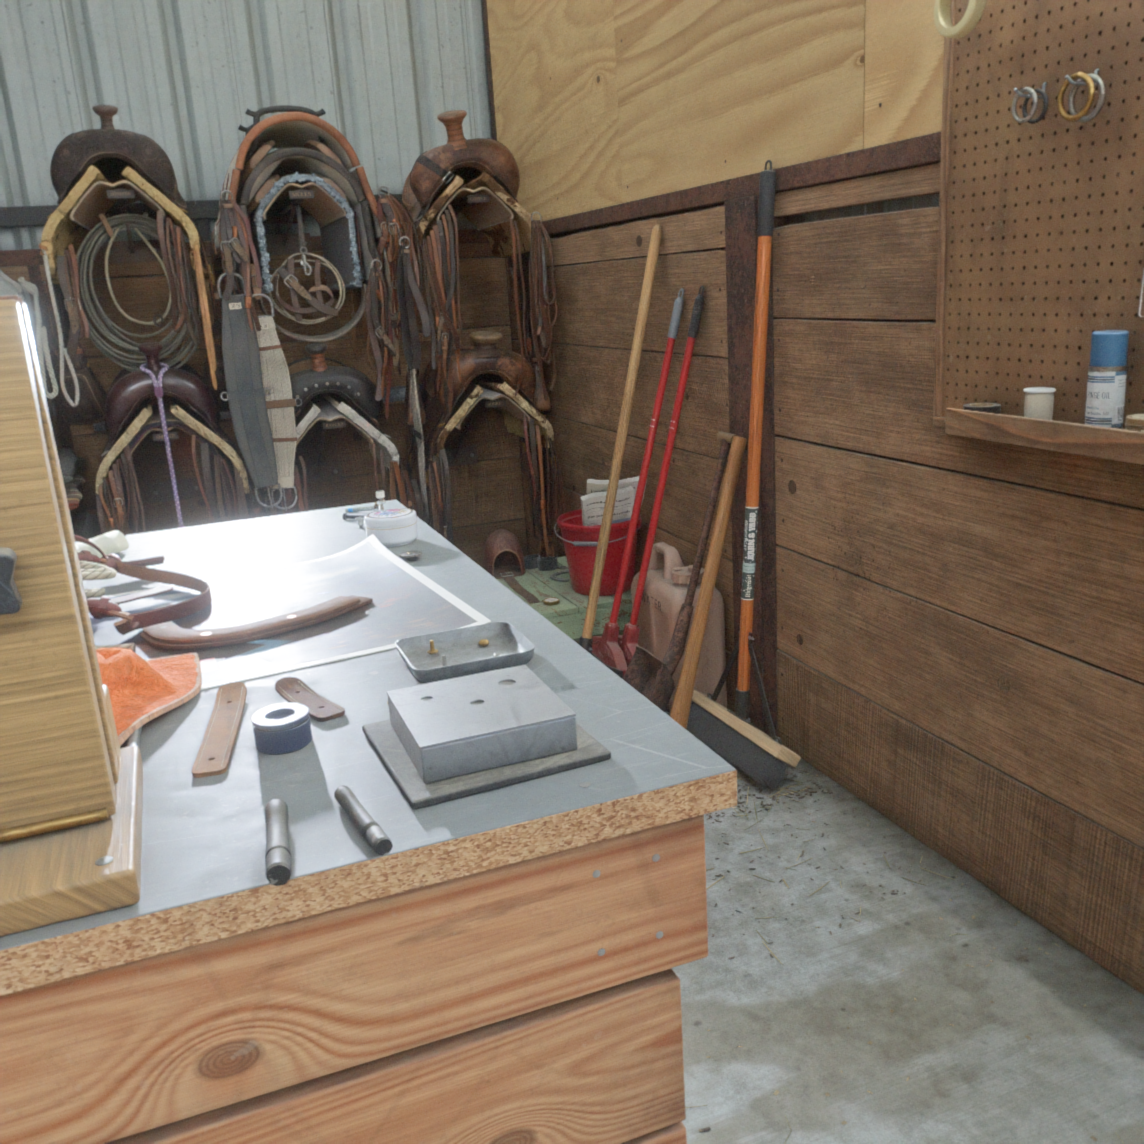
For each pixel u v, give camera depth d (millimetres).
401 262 3449
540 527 4206
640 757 662
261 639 938
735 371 2735
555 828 601
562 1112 669
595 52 3262
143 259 3891
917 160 1994
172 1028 561
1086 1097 1594
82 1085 550
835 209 2355
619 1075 679
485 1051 637
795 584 2645
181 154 3924
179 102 3902
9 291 3250
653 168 3017
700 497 3059
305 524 1410
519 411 3859
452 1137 643
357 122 4118
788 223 2510
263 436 3448
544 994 643
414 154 4214
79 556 1134
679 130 2841
